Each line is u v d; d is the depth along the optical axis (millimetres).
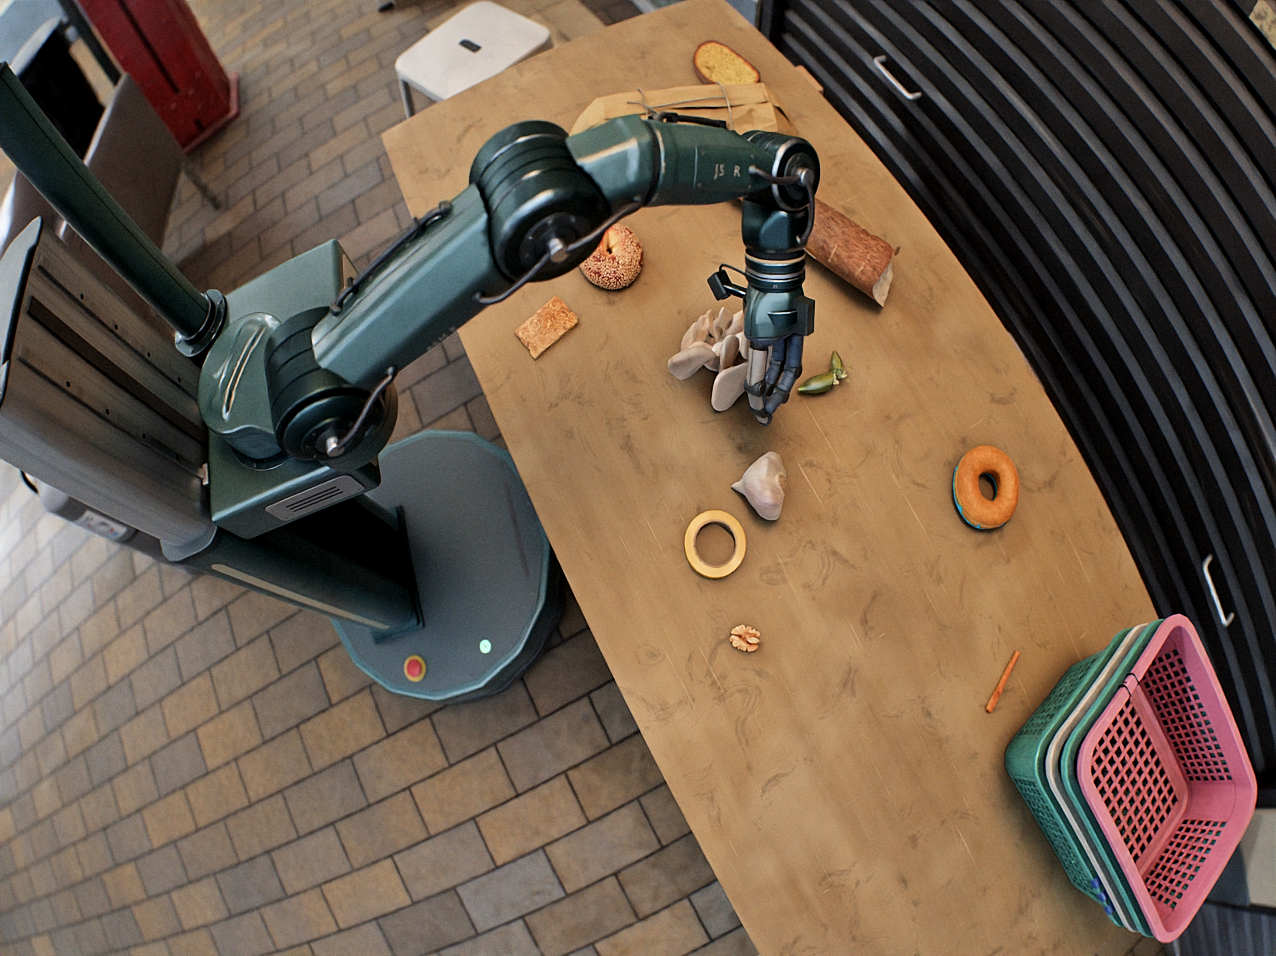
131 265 495
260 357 549
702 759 684
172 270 561
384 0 2127
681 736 692
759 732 690
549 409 802
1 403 291
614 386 807
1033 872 617
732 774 678
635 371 812
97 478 426
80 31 1295
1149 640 514
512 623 1227
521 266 446
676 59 978
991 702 678
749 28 1003
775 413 791
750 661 712
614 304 840
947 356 807
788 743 685
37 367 334
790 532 750
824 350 813
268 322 561
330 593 898
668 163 442
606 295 844
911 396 793
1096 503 744
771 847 653
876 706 691
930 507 752
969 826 643
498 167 414
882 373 802
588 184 420
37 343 338
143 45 1491
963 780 660
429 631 1226
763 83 866
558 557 752
